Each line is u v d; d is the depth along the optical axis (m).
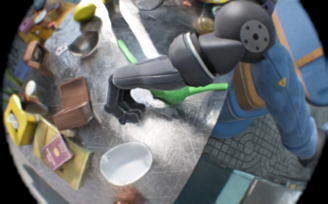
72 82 0.349
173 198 0.329
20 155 0.376
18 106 0.269
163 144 0.361
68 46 0.345
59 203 0.340
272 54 0.111
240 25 0.107
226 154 1.091
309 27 0.205
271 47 0.108
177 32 0.436
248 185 0.322
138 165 0.329
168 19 0.446
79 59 0.389
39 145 0.283
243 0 0.110
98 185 0.318
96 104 0.366
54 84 0.365
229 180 0.427
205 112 0.388
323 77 0.204
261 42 0.107
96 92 0.373
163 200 0.326
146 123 0.368
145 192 0.328
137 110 0.233
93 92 0.372
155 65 0.160
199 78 0.147
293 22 0.263
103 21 0.426
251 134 1.146
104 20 0.427
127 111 0.236
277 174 1.075
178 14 0.455
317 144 0.151
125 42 0.413
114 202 0.311
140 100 0.379
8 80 0.882
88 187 0.312
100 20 0.427
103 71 0.388
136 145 0.320
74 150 0.297
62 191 0.295
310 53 0.229
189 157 0.358
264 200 0.283
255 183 0.295
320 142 0.147
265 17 0.098
